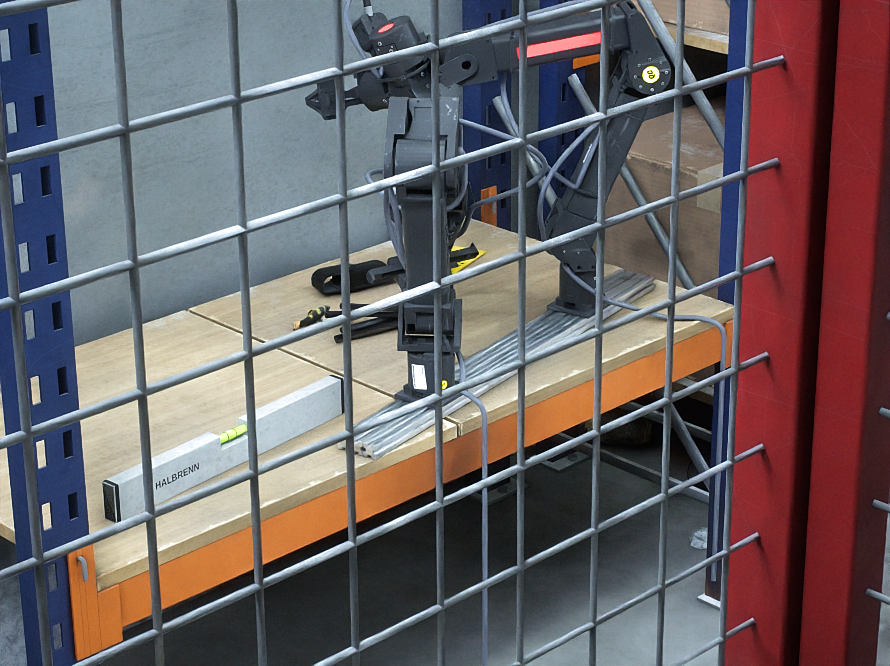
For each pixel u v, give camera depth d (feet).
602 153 3.078
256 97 2.592
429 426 9.170
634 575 11.360
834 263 3.393
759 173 3.421
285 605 11.100
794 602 3.658
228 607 11.086
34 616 7.898
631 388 9.996
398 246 9.081
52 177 7.360
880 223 3.319
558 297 10.203
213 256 10.625
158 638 2.721
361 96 9.867
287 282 10.744
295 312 10.378
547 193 11.279
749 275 3.495
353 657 2.997
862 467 3.478
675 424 11.072
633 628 10.859
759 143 3.404
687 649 10.669
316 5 10.656
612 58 12.348
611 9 9.678
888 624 10.876
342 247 2.765
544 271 10.856
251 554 8.534
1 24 7.051
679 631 10.829
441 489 3.026
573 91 11.763
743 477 3.627
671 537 11.746
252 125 10.574
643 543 11.685
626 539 11.729
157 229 10.329
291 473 8.777
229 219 10.633
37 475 7.664
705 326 10.269
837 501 3.524
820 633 3.631
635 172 11.896
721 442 10.423
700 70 12.950
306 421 9.122
